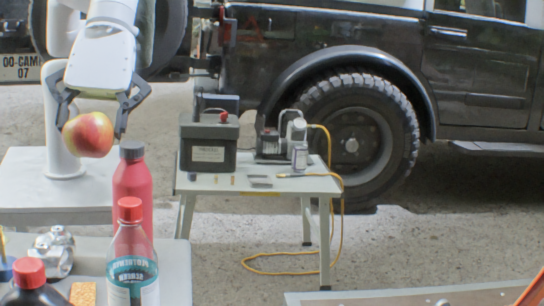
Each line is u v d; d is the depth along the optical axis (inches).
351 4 113.78
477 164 166.13
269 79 115.52
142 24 92.25
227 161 88.10
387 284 95.02
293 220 117.52
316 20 112.81
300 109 112.64
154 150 152.52
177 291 37.09
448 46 119.10
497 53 121.60
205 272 94.00
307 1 112.14
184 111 195.31
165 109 195.89
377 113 115.73
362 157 121.45
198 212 117.00
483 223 123.21
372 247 108.34
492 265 103.65
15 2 100.02
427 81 124.73
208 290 88.64
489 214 128.60
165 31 101.38
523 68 124.04
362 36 115.49
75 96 30.27
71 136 27.88
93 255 40.29
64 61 51.52
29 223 47.52
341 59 119.10
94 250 41.03
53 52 49.45
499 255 107.95
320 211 86.61
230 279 92.64
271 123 127.20
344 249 106.69
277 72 115.28
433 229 118.39
